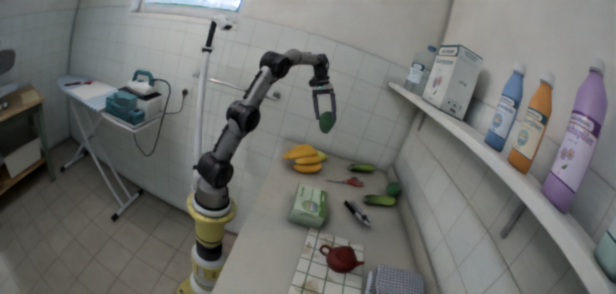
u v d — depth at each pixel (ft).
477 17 2.442
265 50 4.028
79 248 2.744
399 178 4.031
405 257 2.454
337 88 4.156
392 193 3.549
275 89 4.266
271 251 2.083
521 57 1.521
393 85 3.616
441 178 2.704
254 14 3.824
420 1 3.419
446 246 2.062
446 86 2.198
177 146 4.910
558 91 0.989
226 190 2.294
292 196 3.009
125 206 4.578
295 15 3.783
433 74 2.644
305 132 4.499
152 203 5.300
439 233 2.298
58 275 1.753
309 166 3.636
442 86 2.302
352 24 3.750
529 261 0.890
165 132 4.821
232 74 4.232
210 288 2.859
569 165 0.565
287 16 3.800
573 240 0.323
